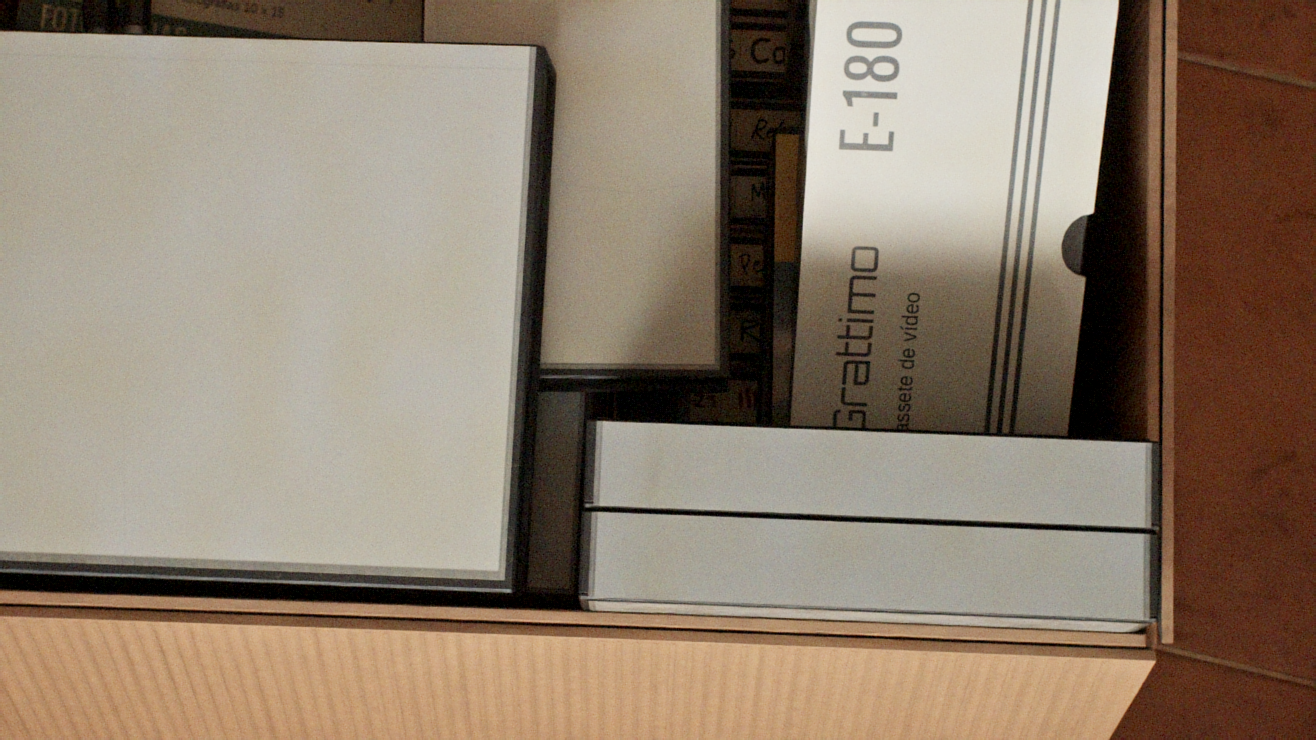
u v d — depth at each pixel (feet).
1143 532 3.059
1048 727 3.343
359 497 3.131
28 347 3.197
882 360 3.310
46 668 3.289
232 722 3.426
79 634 3.193
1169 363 3.228
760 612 3.105
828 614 3.095
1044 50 3.125
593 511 3.060
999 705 3.283
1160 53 3.294
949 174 3.197
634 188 3.304
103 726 3.448
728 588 3.043
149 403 3.172
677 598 3.040
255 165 3.210
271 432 3.153
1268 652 4.841
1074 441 3.072
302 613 3.162
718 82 3.327
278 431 3.153
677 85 3.327
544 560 3.331
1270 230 4.974
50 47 3.258
